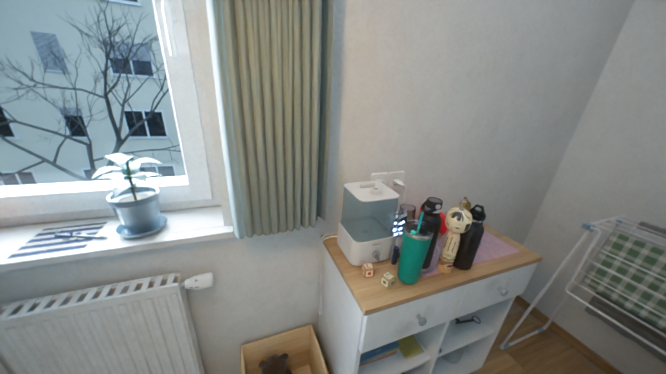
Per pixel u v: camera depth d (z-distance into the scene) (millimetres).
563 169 1475
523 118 1205
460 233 843
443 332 962
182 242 773
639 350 1256
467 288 854
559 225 1518
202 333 995
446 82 957
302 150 719
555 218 1534
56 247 690
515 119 1186
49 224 790
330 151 888
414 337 1099
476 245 825
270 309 1081
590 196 1373
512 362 1383
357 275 811
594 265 1072
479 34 927
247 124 623
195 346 921
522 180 1410
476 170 1227
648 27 1138
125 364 820
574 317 1492
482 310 1230
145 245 735
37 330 675
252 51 561
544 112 1245
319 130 747
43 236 731
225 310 992
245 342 1103
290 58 594
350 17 739
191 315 903
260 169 682
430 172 1115
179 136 821
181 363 899
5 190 740
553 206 1538
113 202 690
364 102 863
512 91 1106
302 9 578
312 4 584
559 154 1444
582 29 1116
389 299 727
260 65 583
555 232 1541
